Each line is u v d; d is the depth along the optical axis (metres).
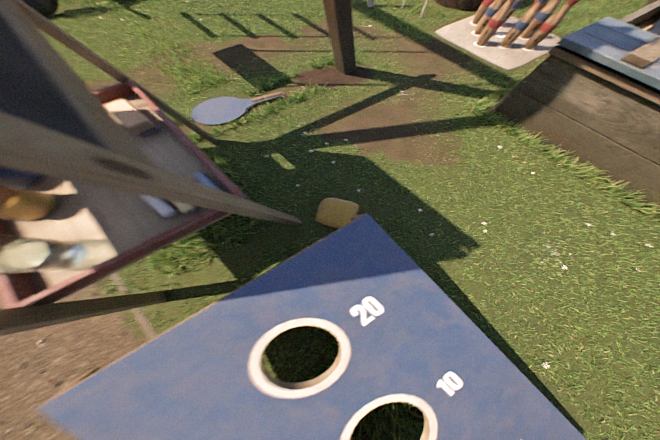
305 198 0.680
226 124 0.791
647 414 0.488
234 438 0.288
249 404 0.295
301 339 0.527
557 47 0.585
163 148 0.416
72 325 0.524
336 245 0.342
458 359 0.370
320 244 0.336
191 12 1.071
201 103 0.816
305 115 0.820
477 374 0.375
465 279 0.593
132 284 0.565
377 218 0.660
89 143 0.148
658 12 0.842
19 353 0.499
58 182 0.380
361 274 0.346
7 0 0.267
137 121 0.399
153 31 0.996
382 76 0.922
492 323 0.553
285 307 0.317
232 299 0.302
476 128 0.819
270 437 0.297
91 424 0.257
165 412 0.274
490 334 0.543
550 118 0.717
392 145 0.775
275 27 1.042
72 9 1.051
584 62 0.568
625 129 0.610
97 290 0.557
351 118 0.821
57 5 0.997
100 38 0.968
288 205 0.668
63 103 0.167
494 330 0.547
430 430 0.347
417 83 0.911
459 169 0.742
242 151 0.745
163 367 0.278
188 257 0.580
